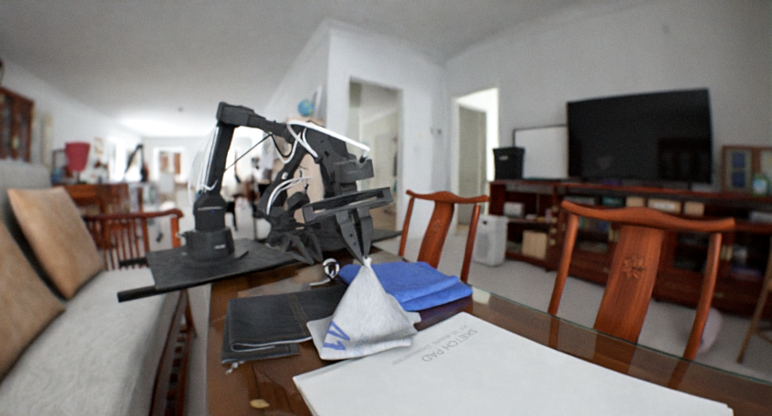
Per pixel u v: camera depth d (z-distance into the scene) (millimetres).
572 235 537
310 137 461
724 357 630
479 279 2120
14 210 408
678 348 838
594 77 2005
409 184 3539
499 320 457
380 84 3214
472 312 496
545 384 251
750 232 931
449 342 361
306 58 3466
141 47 2415
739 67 891
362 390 266
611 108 1740
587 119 1935
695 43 1158
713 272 272
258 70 3871
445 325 411
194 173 9456
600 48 1894
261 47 3106
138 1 1602
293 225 669
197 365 936
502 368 292
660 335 987
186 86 4076
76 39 1713
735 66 918
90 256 729
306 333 400
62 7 1160
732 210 1060
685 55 1260
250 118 544
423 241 954
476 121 4454
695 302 1093
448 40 3059
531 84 2599
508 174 2554
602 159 1861
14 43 1121
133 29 1999
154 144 8501
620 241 458
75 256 621
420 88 3501
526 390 247
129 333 481
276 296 507
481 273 2261
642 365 260
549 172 2397
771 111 733
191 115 6132
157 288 449
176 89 4127
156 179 8689
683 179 1310
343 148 480
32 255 496
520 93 2733
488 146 4356
